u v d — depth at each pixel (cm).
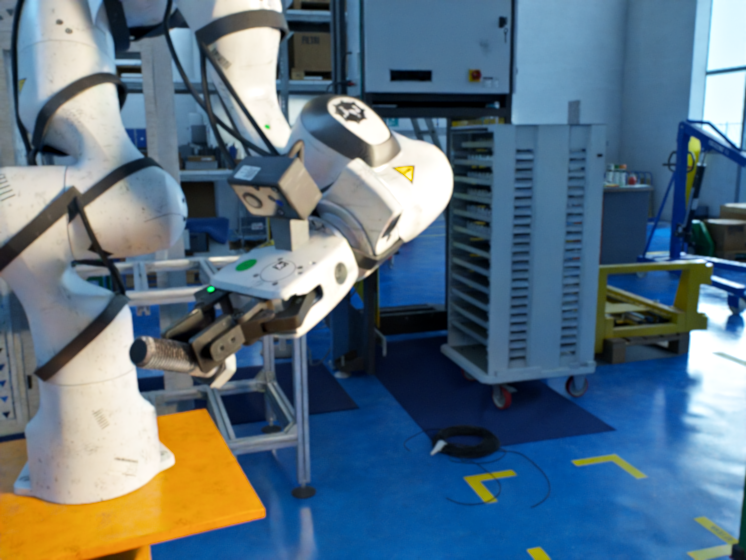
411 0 359.3
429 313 476.9
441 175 73.2
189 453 93.7
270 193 57.6
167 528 75.4
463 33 370.1
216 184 1149.4
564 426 332.9
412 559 228.3
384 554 231.3
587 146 340.7
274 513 257.8
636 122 1245.7
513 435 323.3
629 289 638.8
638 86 1233.9
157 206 79.2
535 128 331.1
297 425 264.0
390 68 362.7
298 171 57.4
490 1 371.0
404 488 275.3
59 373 79.3
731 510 256.3
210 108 76.1
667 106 1165.1
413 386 389.9
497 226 333.7
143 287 245.0
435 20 364.7
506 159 328.6
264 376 324.9
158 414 335.2
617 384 390.2
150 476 86.5
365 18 354.6
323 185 72.6
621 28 1253.9
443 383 394.2
